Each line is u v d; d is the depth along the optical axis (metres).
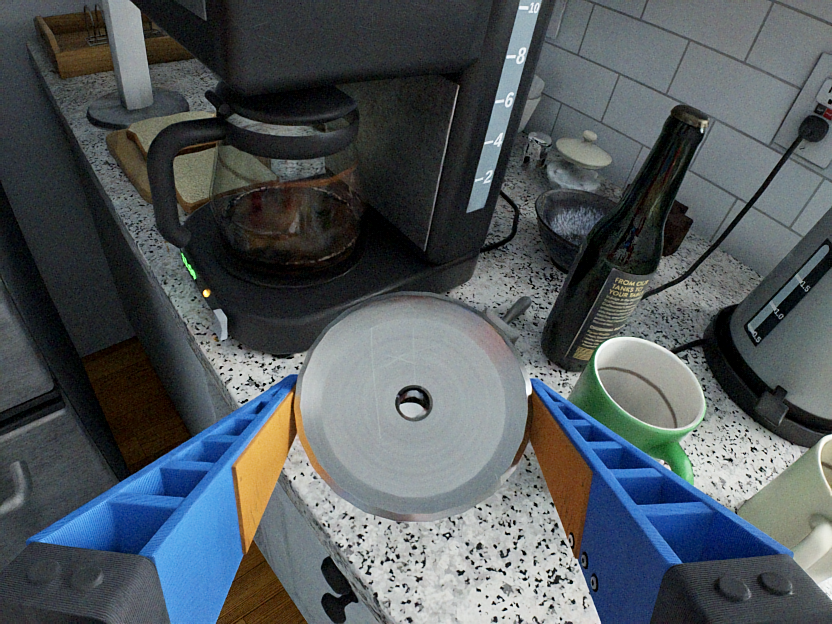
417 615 0.269
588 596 0.289
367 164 0.442
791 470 0.297
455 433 0.146
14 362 0.473
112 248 1.021
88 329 1.363
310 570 0.657
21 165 0.986
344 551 0.289
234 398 0.356
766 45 0.504
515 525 0.318
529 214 0.616
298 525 0.543
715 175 0.610
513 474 0.346
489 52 0.306
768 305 0.410
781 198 0.558
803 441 0.398
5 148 0.941
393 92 0.377
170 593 0.068
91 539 0.074
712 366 0.455
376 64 0.258
